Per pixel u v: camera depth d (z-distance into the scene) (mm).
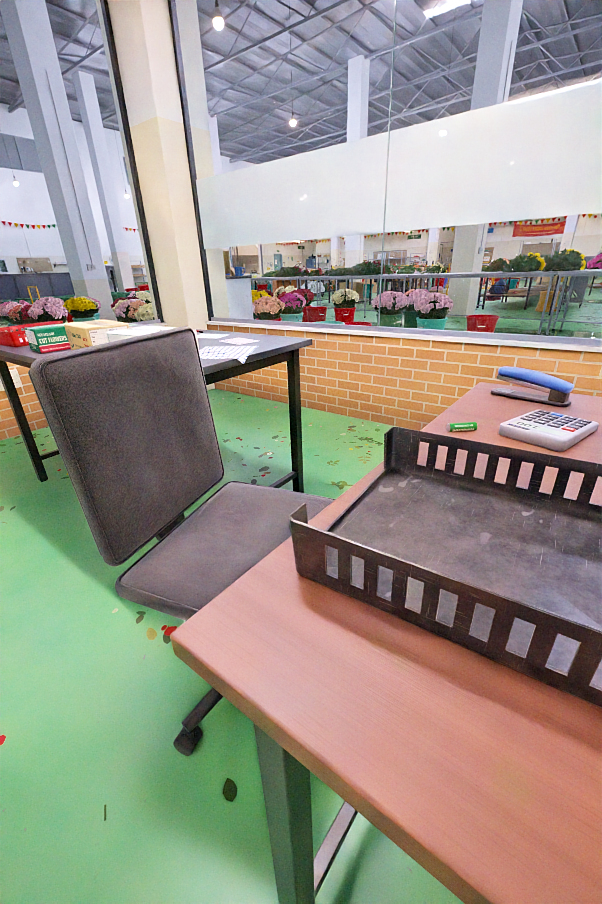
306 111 19212
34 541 1674
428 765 226
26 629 1254
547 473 529
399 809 208
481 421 709
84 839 780
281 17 12552
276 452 2398
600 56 16418
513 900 177
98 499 744
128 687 1064
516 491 468
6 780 877
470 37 14739
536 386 787
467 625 281
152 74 2656
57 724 983
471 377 2283
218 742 931
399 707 256
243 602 343
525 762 226
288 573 373
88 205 7595
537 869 186
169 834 782
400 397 2606
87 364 705
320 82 16486
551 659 279
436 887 701
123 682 1078
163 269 3293
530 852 191
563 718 247
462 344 2247
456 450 492
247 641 306
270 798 427
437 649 294
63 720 991
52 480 2175
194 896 703
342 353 2756
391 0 12315
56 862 750
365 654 292
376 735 242
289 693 268
